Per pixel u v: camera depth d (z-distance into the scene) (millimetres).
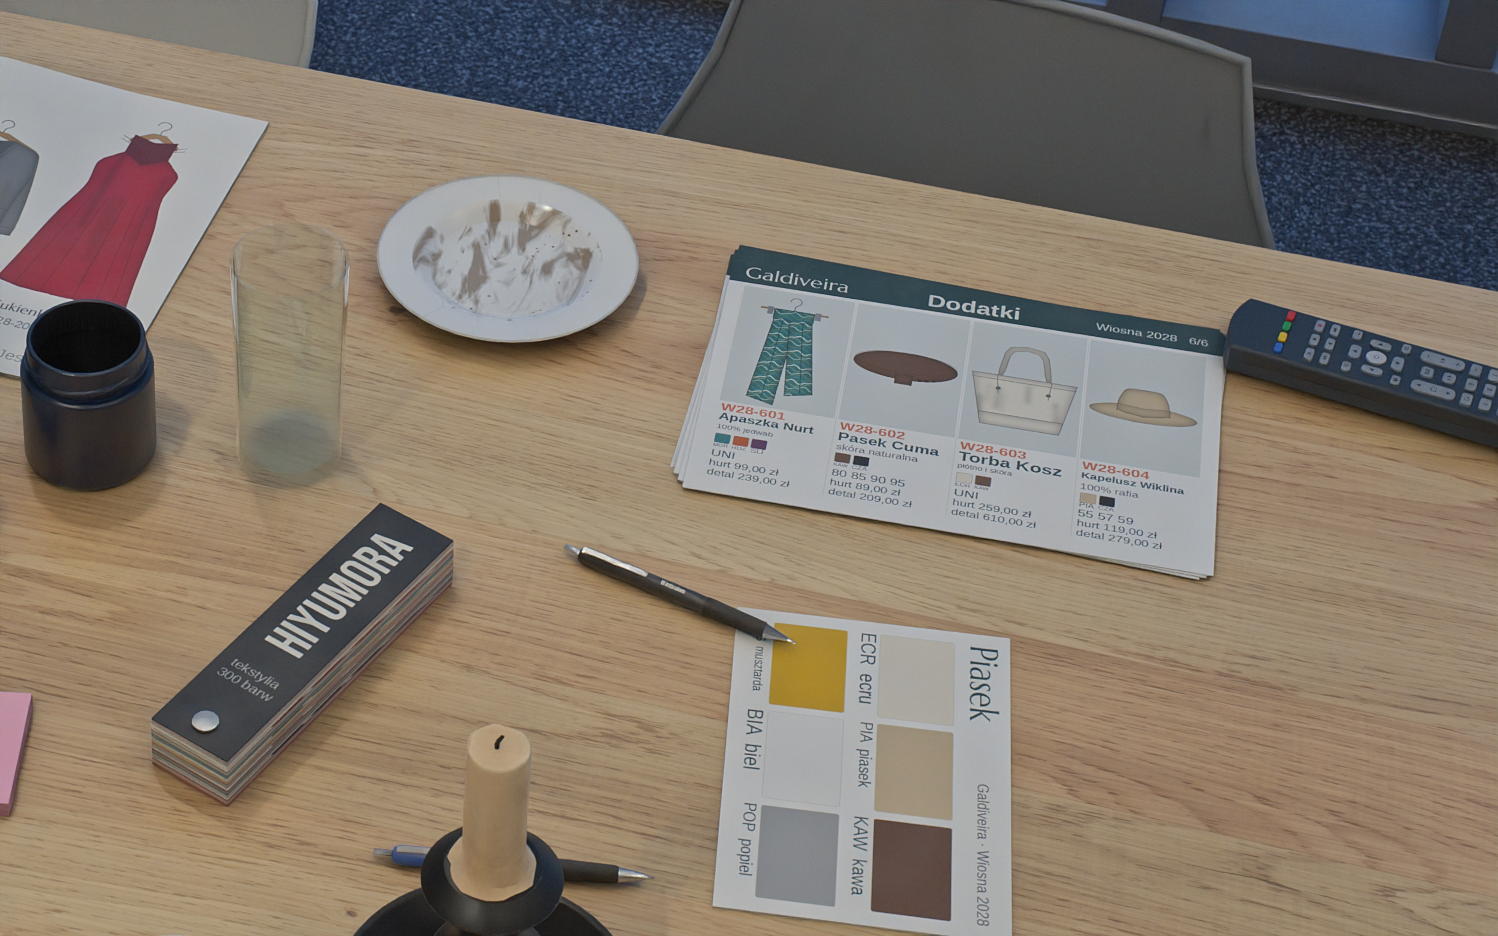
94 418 1944
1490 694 1892
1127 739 1857
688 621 1914
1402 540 1983
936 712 1865
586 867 1763
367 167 2223
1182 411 2058
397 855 1768
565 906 1725
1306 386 2069
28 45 2315
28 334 1955
